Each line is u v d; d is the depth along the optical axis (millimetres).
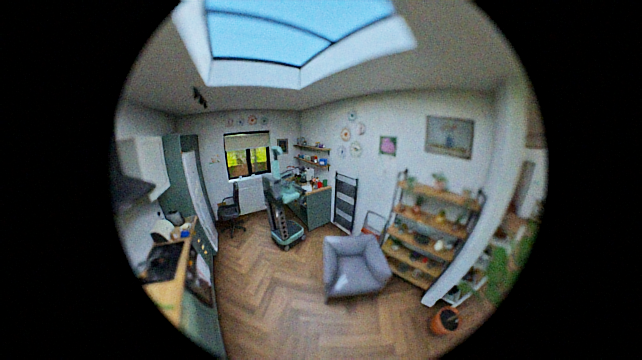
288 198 1853
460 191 974
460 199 865
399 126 1503
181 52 297
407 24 335
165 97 661
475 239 572
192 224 1091
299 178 3099
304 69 1448
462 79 606
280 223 1889
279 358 364
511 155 349
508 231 1157
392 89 1389
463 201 785
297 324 796
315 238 2426
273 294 1161
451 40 305
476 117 726
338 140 2433
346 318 897
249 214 2988
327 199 2786
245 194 2836
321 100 2299
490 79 390
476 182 814
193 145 1627
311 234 2538
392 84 1228
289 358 384
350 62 898
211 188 2322
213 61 812
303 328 754
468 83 612
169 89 578
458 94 821
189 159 1320
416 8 220
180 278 413
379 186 1887
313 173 3048
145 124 617
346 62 930
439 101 1023
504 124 396
